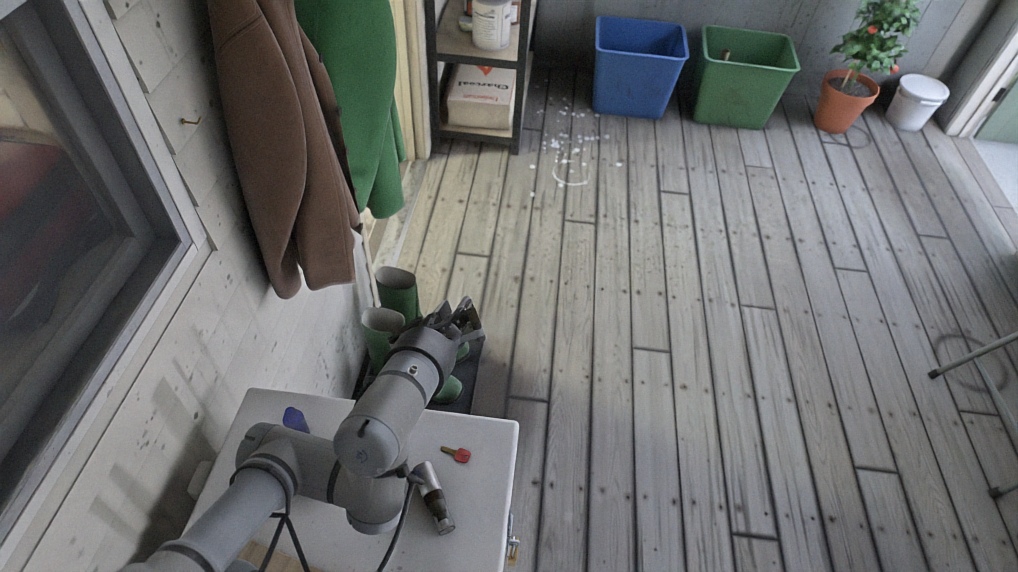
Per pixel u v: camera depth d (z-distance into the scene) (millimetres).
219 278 1084
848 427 2059
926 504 1899
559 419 2022
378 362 1896
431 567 903
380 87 1309
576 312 2317
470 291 2357
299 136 966
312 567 882
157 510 970
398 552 914
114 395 851
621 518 1821
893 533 1834
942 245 2662
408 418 620
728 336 2281
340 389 1901
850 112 3037
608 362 2178
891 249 2631
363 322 1806
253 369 1258
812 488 1911
